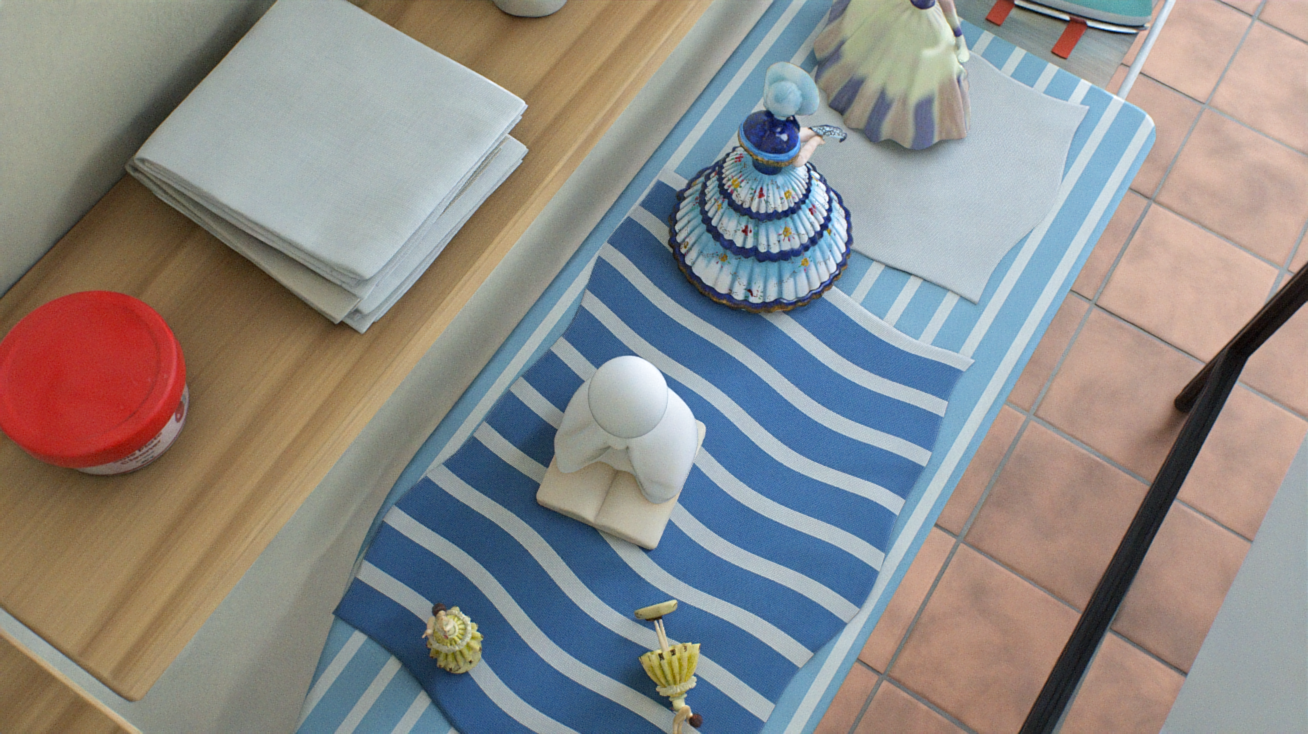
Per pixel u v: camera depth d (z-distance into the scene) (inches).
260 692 44.36
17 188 21.60
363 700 38.59
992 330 44.78
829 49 48.50
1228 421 81.41
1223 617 40.62
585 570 40.53
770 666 39.38
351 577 40.30
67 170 22.43
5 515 20.81
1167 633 75.31
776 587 40.49
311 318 22.55
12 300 22.51
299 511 39.12
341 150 22.43
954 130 46.23
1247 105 92.40
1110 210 47.21
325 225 21.68
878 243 46.08
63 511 20.88
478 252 23.24
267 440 21.53
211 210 22.04
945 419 43.24
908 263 45.74
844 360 44.04
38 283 22.67
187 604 20.28
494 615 39.81
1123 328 84.12
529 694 38.79
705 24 48.63
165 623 20.14
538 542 40.87
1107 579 67.76
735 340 44.24
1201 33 95.12
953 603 75.66
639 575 40.51
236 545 20.72
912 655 74.27
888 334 44.46
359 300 21.97
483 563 40.52
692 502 41.63
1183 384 82.43
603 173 47.34
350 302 21.73
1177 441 71.71
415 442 44.83
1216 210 88.35
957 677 73.81
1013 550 77.26
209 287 22.75
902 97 46.23
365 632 39.41
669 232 45.52
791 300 44.20
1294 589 35.74
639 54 25.31
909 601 75.62
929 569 76.52
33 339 20.34
